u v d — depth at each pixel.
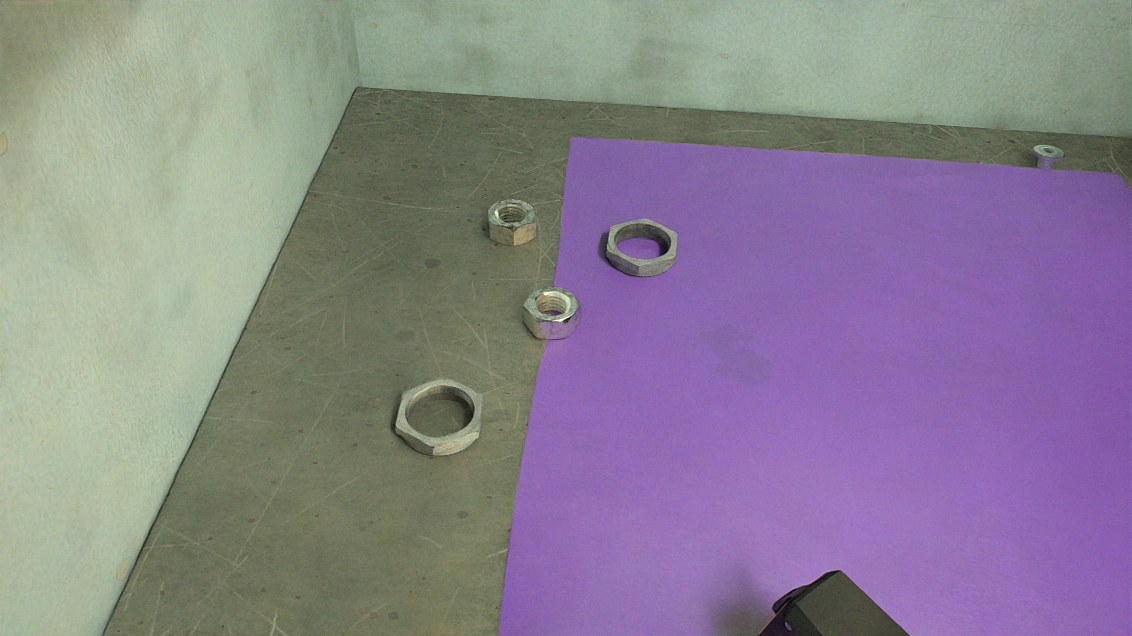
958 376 0.667
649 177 0.825
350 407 0.633
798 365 0.670
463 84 0.941
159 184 0.548
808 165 0.844
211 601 0.531
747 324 0.698
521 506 0.580
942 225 0.788
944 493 0.595
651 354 0.674
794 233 0.775
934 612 0.536
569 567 0.551
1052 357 0.682
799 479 0.600
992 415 0.642
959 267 0.750
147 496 0.562
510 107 0.901
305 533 0.564
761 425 0.630
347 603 0.532
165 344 0.570
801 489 0.594
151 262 0.545
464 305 0.706
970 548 0.567
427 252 0.748
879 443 0.622
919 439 0.625
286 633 0.518
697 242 0.764
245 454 0.604
